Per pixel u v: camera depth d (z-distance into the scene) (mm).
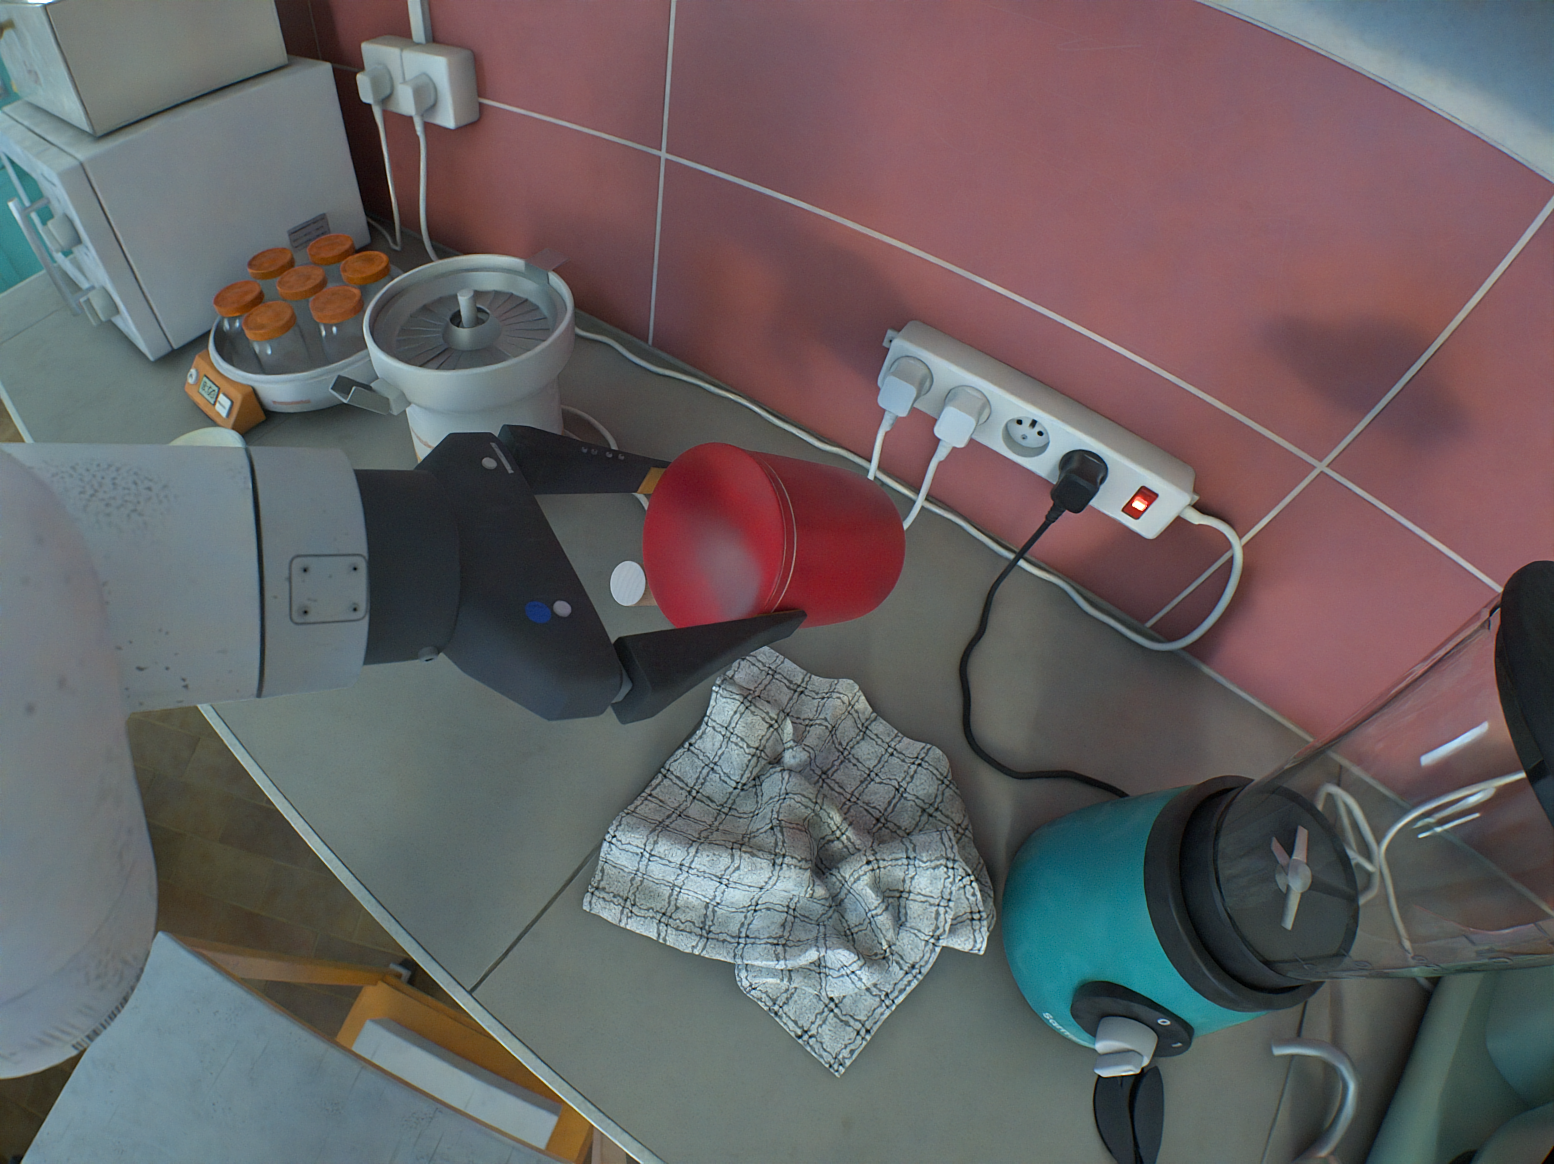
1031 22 339
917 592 576
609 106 589
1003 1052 351
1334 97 251
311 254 709
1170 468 437
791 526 264
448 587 193
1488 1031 270
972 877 404
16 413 694
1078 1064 341
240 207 714
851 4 401
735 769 453
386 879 419
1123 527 513
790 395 681
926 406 536
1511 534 285
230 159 670
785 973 371
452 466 241
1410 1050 304
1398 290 279
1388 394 313
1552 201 193
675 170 592
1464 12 184
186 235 679
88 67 522
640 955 396
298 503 167
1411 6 201
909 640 546
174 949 454
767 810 424
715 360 719
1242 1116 303
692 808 451
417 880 420
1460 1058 265
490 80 655
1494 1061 256
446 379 473
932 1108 333
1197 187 334
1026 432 502
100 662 84
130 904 107
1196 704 505
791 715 498
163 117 601
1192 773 466
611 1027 368
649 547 321
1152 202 358
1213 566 472
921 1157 315
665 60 521
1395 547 352
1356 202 272
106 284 654
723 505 281
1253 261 334
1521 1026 248
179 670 149
